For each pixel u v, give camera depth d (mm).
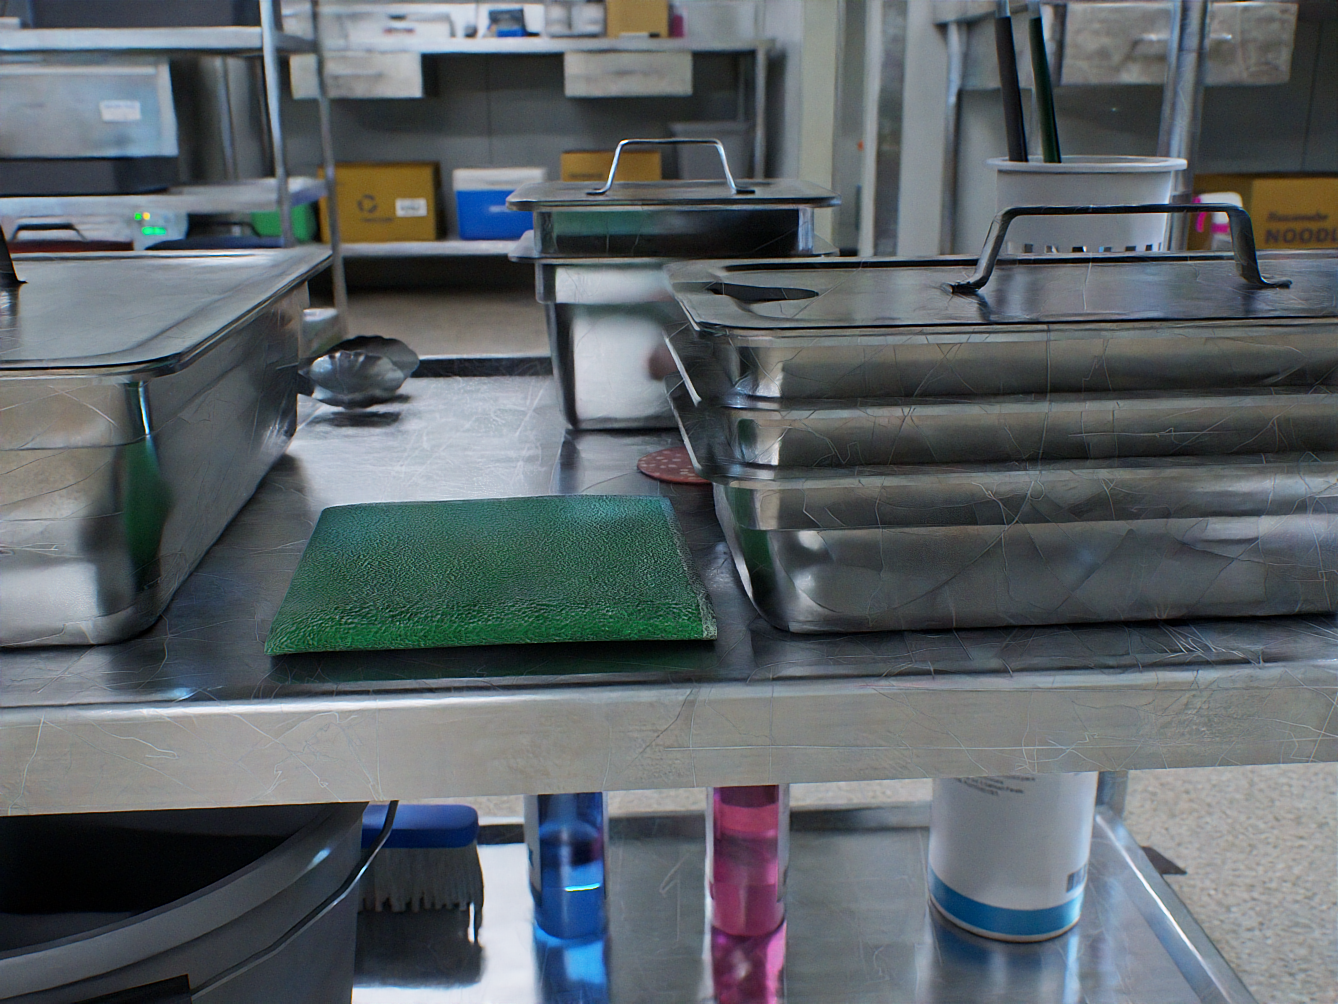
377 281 5156
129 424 401
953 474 396
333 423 740
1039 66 745
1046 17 2366
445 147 5021
